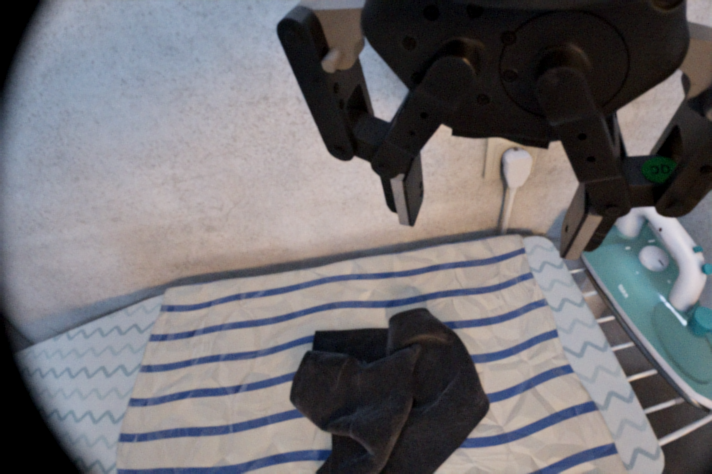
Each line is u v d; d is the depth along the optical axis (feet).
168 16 1.154
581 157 0.330
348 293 1.808
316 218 1.908
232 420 1.392
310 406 1.324
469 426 1.303
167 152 1.512
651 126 1.801
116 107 1.334
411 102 0.342
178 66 1.277
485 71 0.309
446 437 1.282
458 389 1.364
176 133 1.459
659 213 0.374
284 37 0.338
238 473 1.246
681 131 0.336
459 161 1.784
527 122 0.342
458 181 1.873
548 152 1.826
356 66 0.429
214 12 1.176
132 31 1.161
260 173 1.663
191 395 1.472
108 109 1.333
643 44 0.249
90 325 1.748
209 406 1.436
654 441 1.207
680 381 1.316
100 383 1.512
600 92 0.293
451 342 1.509
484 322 1.641
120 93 1.300
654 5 0.227
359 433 1.211
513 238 1.973
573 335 1.559
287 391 1.474
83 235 1.746
